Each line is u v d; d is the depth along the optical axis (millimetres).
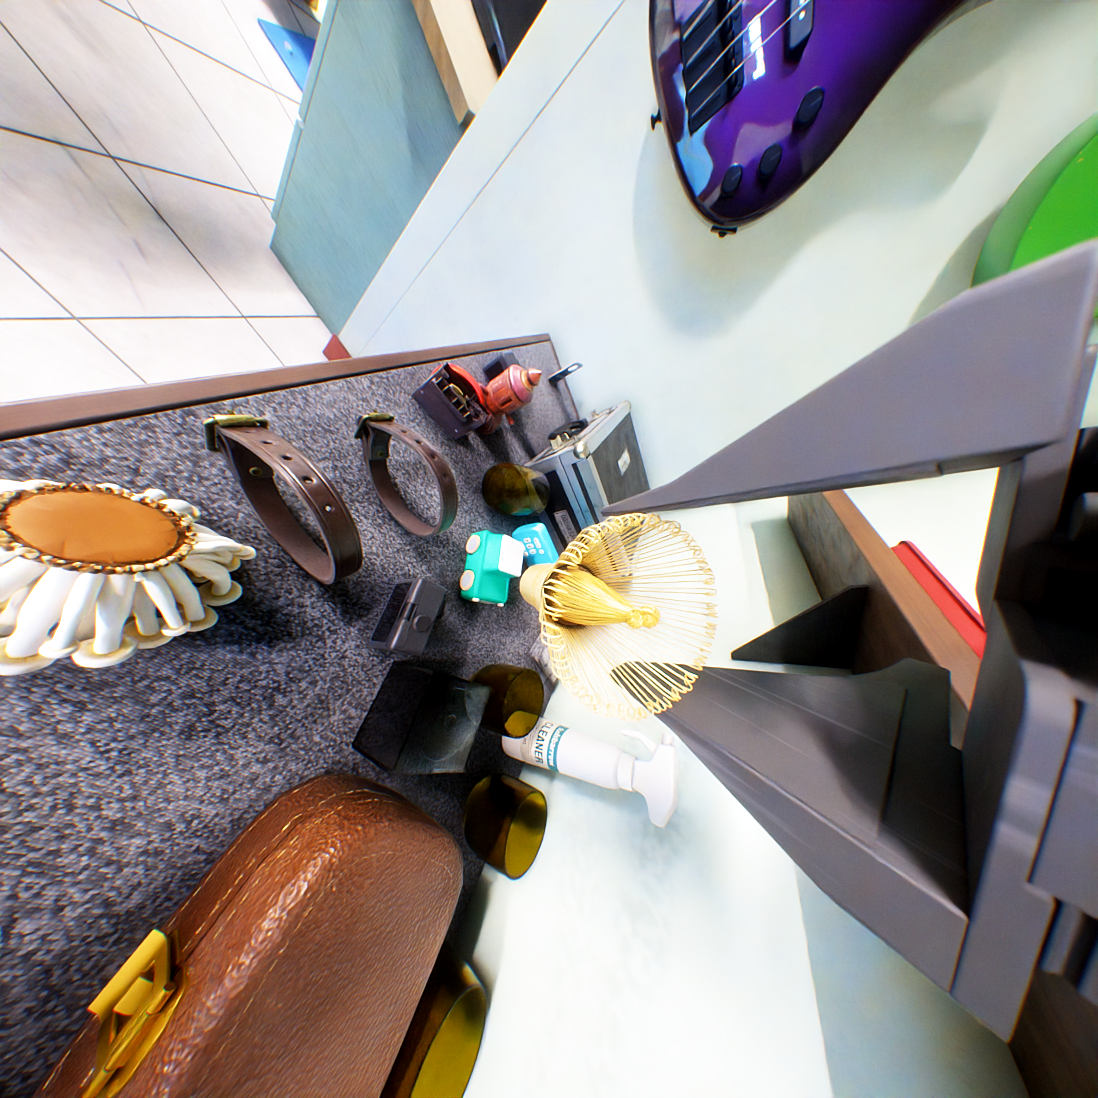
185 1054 110
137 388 171
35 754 137
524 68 428
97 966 144
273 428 222
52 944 135
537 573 142
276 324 820
